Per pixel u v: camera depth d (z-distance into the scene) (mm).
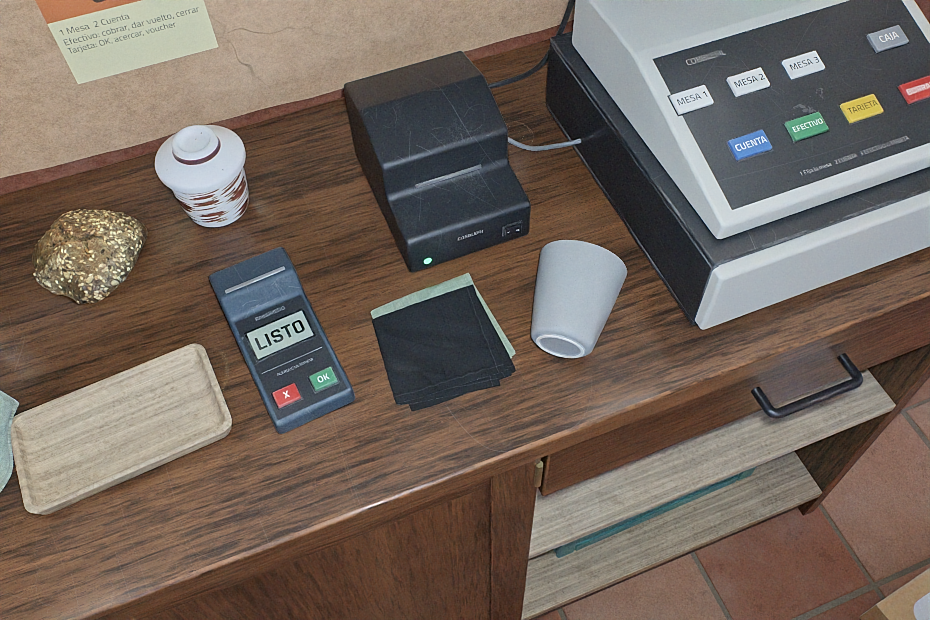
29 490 730
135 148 977
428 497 761
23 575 708
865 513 1640
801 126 770
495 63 1057
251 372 783
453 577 1043
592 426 776
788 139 769
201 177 842
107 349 833
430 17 991
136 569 708
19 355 832
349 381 804
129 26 856
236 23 903
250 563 727
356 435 772
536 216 914
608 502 1190
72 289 857
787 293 814
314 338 798
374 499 736
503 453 758
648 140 813
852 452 1411
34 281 884
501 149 859
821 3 823
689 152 757
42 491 742
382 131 829
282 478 750
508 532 971
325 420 781
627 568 1473
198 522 729
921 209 781
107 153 969
